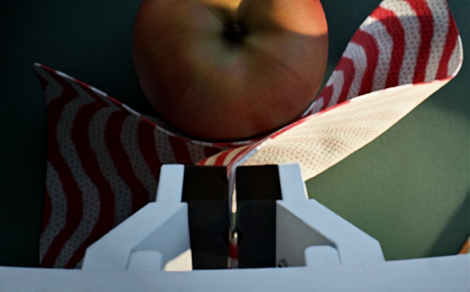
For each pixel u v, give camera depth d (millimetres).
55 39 255
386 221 263
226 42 210
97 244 109
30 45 252
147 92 213
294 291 91
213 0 208
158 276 93
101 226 240
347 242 115
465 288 92
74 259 231
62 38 256
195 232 129
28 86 248
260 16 211
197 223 128
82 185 242
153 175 249
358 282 93
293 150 243
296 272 96
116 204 243
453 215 269
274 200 129
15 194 237
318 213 124
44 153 243
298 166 142
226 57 205
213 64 202
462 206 271
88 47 257
